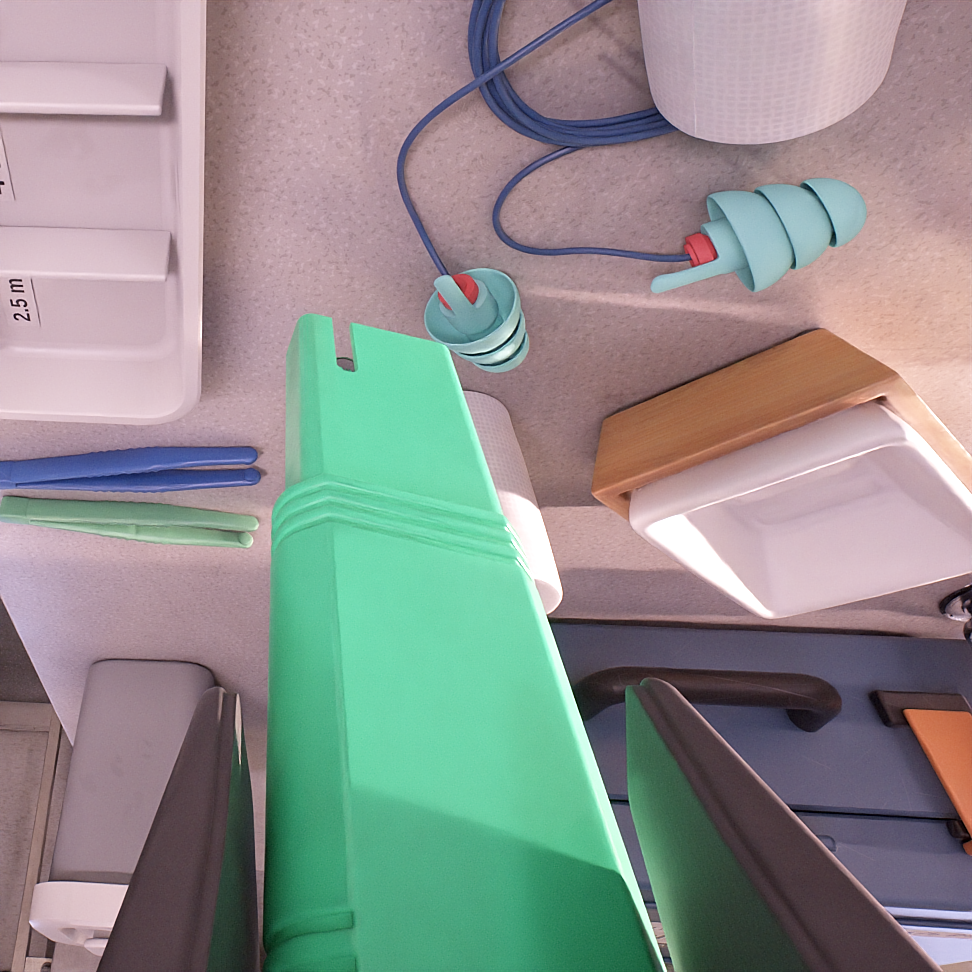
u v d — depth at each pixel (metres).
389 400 0.108
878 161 0.222
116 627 0.492
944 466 0.240
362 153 0.231
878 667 0.411
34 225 0.255
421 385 0.113
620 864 0.060
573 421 0.315
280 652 0.075
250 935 0.057
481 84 0.198
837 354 0.252
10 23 0.205
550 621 0.447
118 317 0.283
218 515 0.377
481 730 0.067
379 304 0.275
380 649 0.072
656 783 0.056
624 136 0.209
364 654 0.071
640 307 0.268
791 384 0.257
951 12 0.191
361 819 0.059
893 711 0.389
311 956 0.053
